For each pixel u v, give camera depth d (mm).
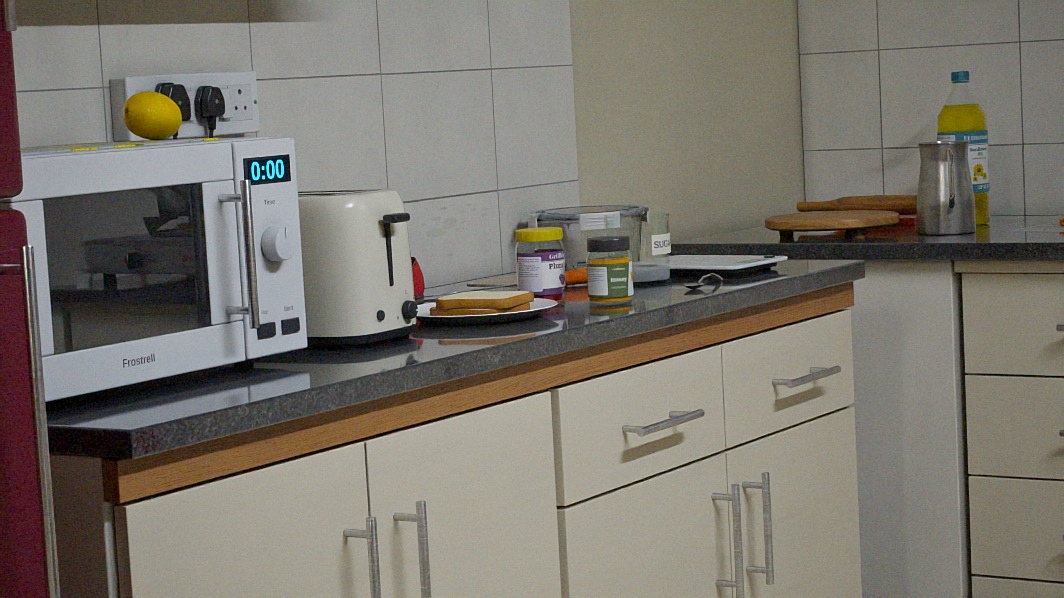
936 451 3902
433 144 3502
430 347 2714
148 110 2637
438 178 3514
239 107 3064
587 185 3901
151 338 2429
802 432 3446
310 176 3248
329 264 2728
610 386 2966
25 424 1905
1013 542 3855
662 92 4116
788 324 3427
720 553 3228
